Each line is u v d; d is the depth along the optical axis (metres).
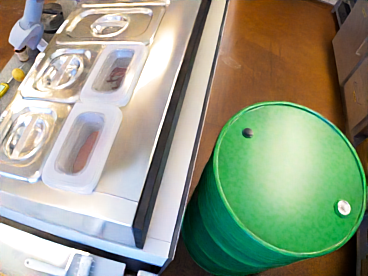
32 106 0.569
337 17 2.925
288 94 2.335
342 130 2.221
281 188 0.935
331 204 0.925
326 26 2.939
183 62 0.618
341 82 2.274
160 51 0.620
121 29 0.680
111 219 0.432
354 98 2.054
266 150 1.002
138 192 0.459
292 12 2.971
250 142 1.010
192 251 1.555
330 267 1.658
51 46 0.691
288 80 2.417
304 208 0.908
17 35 0.965
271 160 0.984
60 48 0.665
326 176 0.977
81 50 0.652
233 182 0.927
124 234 0.502
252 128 1.041
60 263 0.740
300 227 0.874
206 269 1.578
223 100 2.216
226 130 1.023
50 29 1.151
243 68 2.417
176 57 0.616
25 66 1.066
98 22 0.710
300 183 0.952
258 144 1.010
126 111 0.539
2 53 2.216
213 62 0.919
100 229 0.519
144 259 0.733
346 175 0.989
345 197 0.944
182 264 1.592
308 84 2.428
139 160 0.487
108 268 0.753
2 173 0.489
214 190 0.952
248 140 1.014
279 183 0.944
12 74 0.998
